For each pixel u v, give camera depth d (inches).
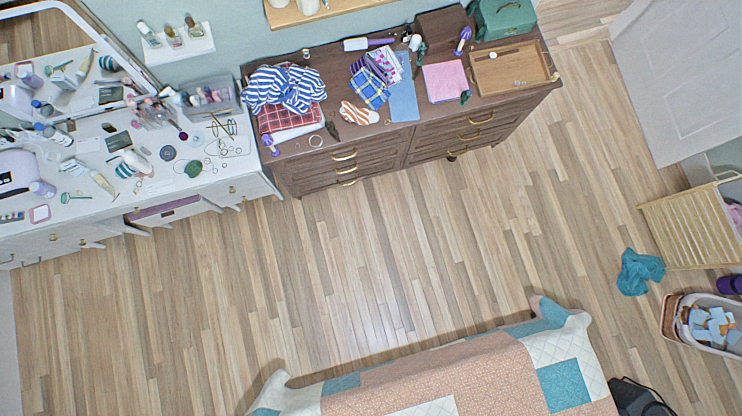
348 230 99.22
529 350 71.53
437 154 93.69
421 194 101.27
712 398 91.29
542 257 98.00
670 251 93.66
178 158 72.16
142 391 91.11
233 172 71.64
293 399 76.43
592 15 112.60
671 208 90.03
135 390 91.14
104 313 94.73
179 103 72.31
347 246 98.38
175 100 71.39
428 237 98.93
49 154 72.22
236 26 63.39
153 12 56.30
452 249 98.32
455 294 96.01
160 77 70.21
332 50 72.12
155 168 71.74
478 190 101.61
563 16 112.49
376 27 73.46
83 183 71.09
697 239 85.50
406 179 102.11
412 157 91.38
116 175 69.61
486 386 69.89
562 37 111.05
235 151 72.24
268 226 99.41
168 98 74.66
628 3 113.53
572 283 96.68
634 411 79.75
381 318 94.76
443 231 99.27
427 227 99.46
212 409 90.36
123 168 69.49
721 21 79.32
